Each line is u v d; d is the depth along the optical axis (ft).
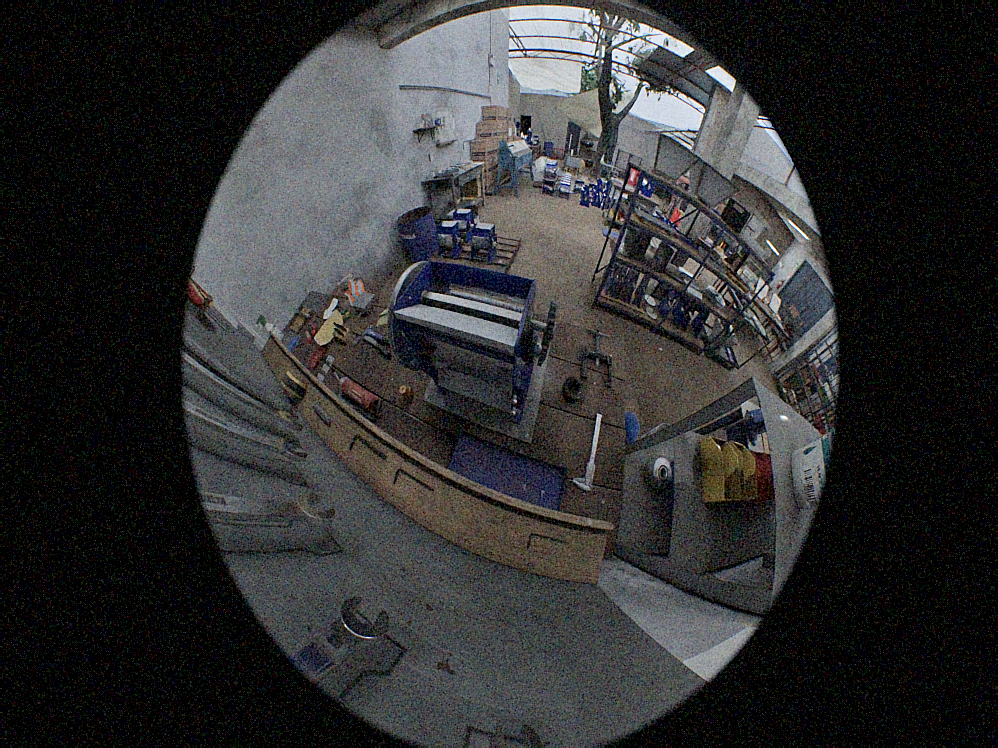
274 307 2.900
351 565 0.279
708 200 2.591
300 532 0.230
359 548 0.362
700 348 5.680
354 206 4.734
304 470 0.478
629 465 1.923
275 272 2.663
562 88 16.071
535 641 0.280
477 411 1.954
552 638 0.296
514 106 19.537
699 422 0.976
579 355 2.327
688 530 0.873
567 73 12.169
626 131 18.647
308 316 2.926
